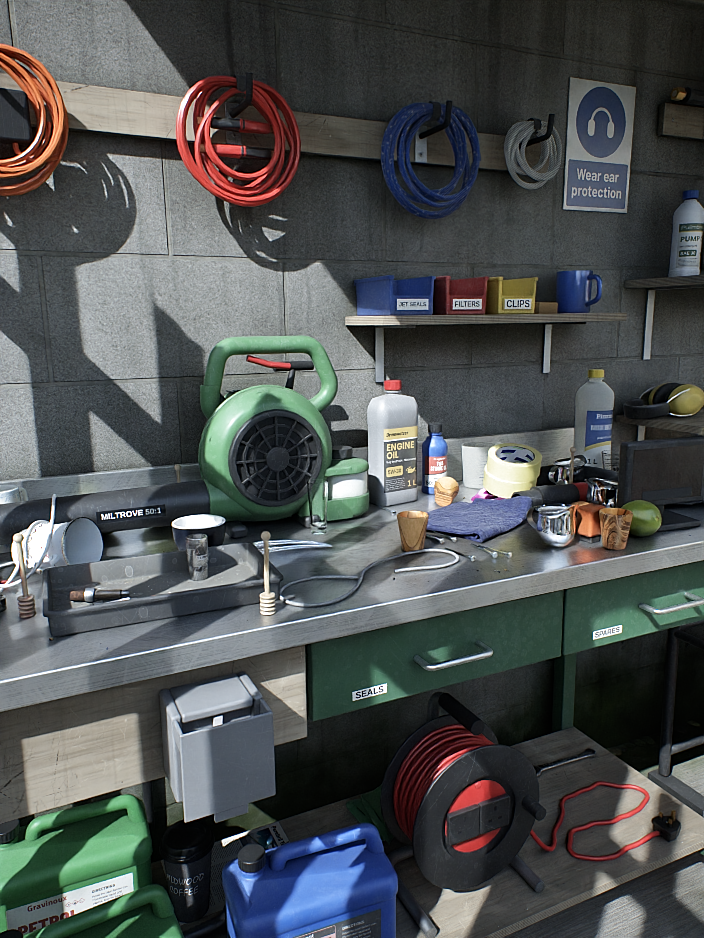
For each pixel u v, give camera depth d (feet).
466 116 4.840
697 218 5.677
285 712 3.216
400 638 3.464
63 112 3.834
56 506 3.813
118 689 2.868
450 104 4.605
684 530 4.228
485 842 4.481
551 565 3.654
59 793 2.841
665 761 6.335
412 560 3.752
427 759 4.452
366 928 3.884
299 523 4.465
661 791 5.533
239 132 4.326
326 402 4.509
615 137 5.724
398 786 4.510
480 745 4.460
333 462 4.491
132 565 3.499
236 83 4.190
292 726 3.244
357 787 5.770
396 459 4.814
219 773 2.712
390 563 3.710
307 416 4.242
